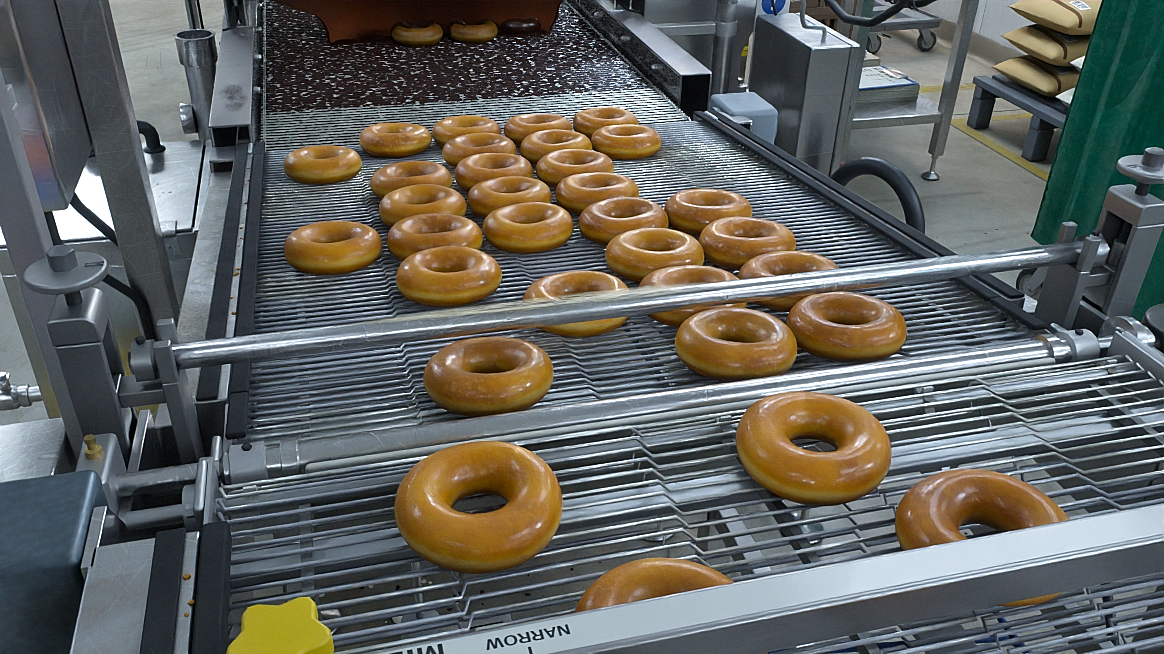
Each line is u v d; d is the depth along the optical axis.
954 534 0.498
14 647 0.502
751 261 0.846
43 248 0.734
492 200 1.008
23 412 2.303
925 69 4.787
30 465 0.788
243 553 0.532
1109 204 0.777
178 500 0.710
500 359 0.704
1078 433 0.640
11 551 0.486
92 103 0.983
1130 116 2.318
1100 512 0.557
